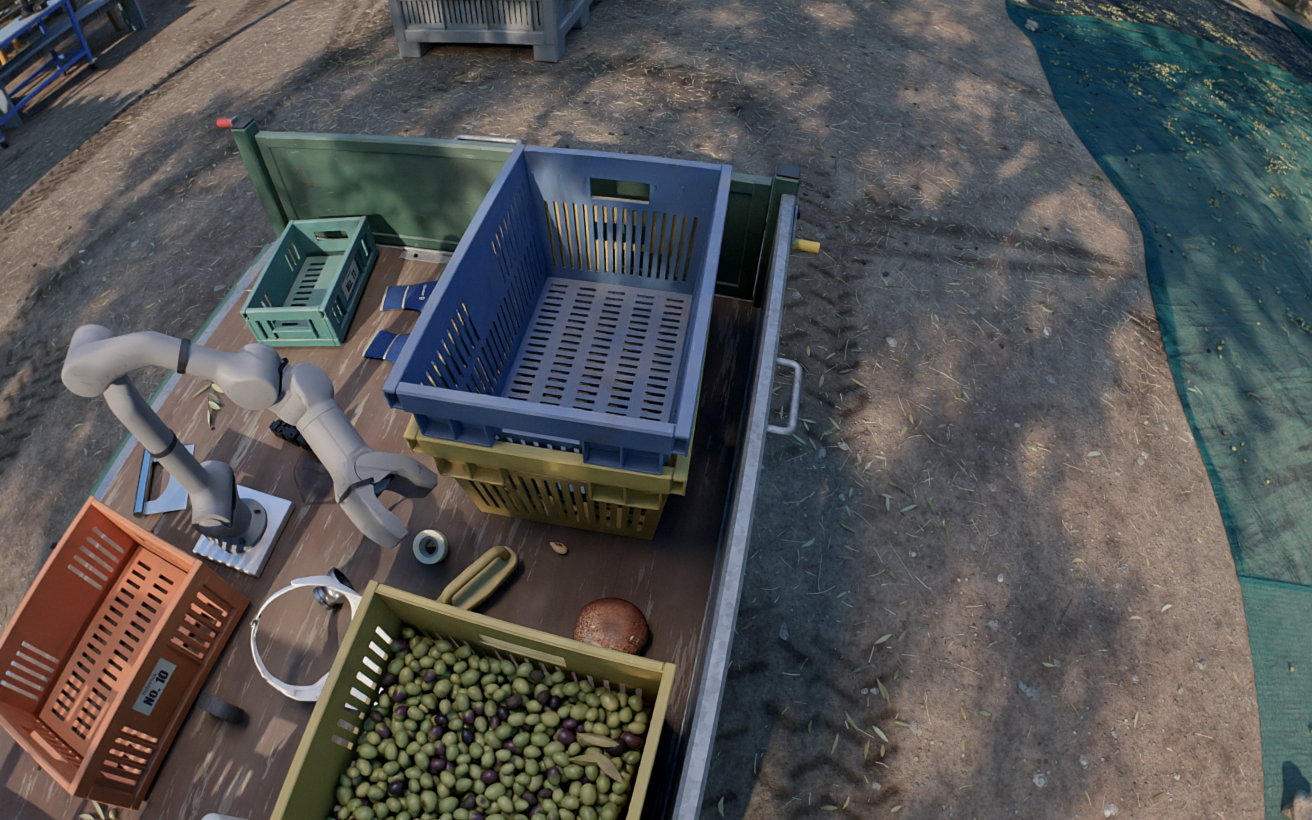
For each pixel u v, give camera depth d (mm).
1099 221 2700
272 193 1436
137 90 3604
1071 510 1802
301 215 1500
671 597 1024
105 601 954
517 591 1026
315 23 4008
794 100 3193
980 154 2972
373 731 711
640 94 3188
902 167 2852
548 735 722
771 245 1262
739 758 1422
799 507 1819
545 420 776
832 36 3761
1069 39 4161
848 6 4132
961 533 1765
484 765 683
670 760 875
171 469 859
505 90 3214
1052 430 1980
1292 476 1850
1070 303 2347
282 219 1498
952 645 1573
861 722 1466
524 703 743
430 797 653
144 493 1082
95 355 657
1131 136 3271
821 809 1347
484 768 704
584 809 660
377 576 1033
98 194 2829
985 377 2107
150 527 1063
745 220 1256
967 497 1835
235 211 2648
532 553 1066
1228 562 1672
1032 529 1767
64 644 872
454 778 671
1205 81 4125
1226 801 1240
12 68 3272
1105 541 1736
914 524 1785
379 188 1384
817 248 1148
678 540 1083
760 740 1447
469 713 722
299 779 588
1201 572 1657
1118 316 2310
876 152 2917
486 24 3277
